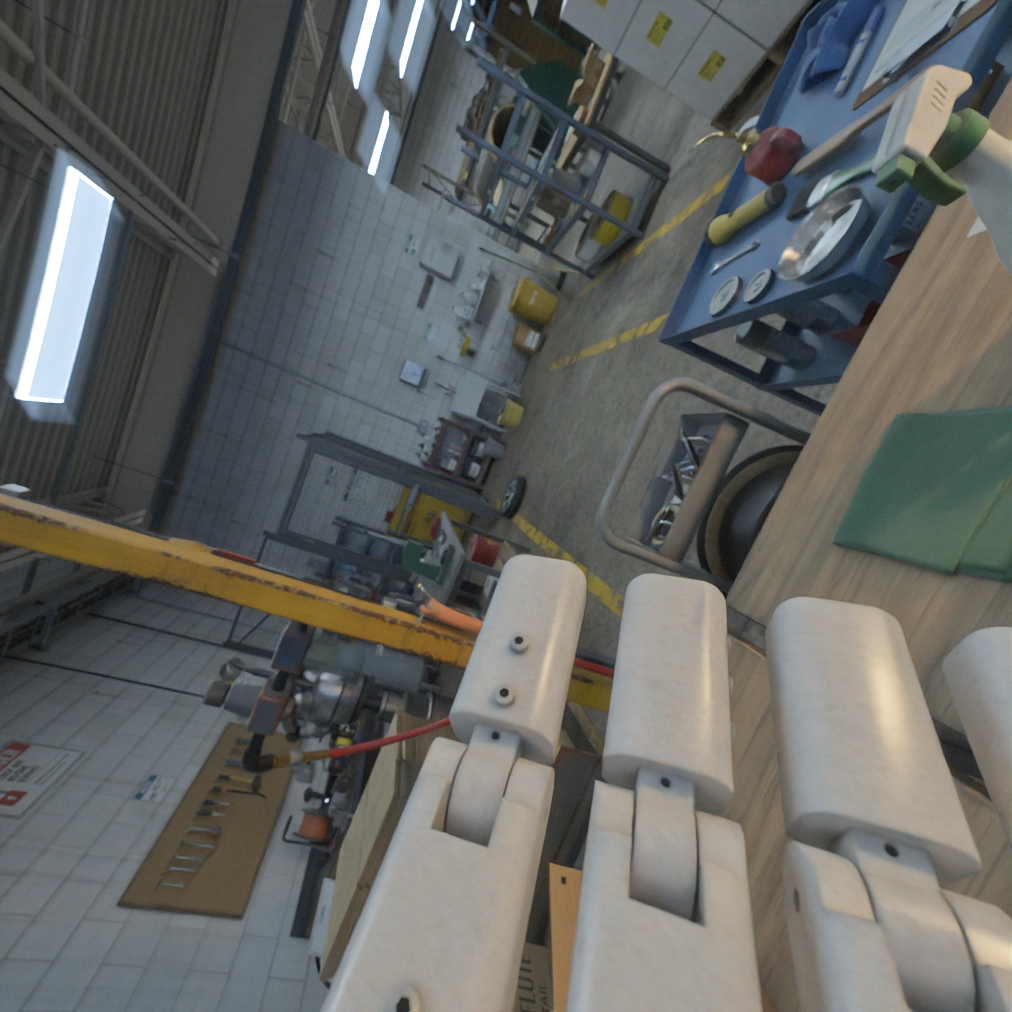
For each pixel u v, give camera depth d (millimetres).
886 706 59
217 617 6378
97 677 4666
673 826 54
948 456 558
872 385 684
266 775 4225
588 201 4467
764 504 1187
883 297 868
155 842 3394
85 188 3578
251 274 6894
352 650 5494
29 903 2912
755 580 742
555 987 671
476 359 7582
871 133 973
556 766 907
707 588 72
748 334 1318
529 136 8892
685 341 1343
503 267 7380
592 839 53
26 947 2740
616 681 66
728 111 3665
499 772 59
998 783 59
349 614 801
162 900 3099
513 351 7646
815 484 706
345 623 803
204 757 4213
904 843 52
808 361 1358
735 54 3272
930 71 409
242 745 4443
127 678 4783
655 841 53
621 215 4822
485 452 7047
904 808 52
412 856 52
